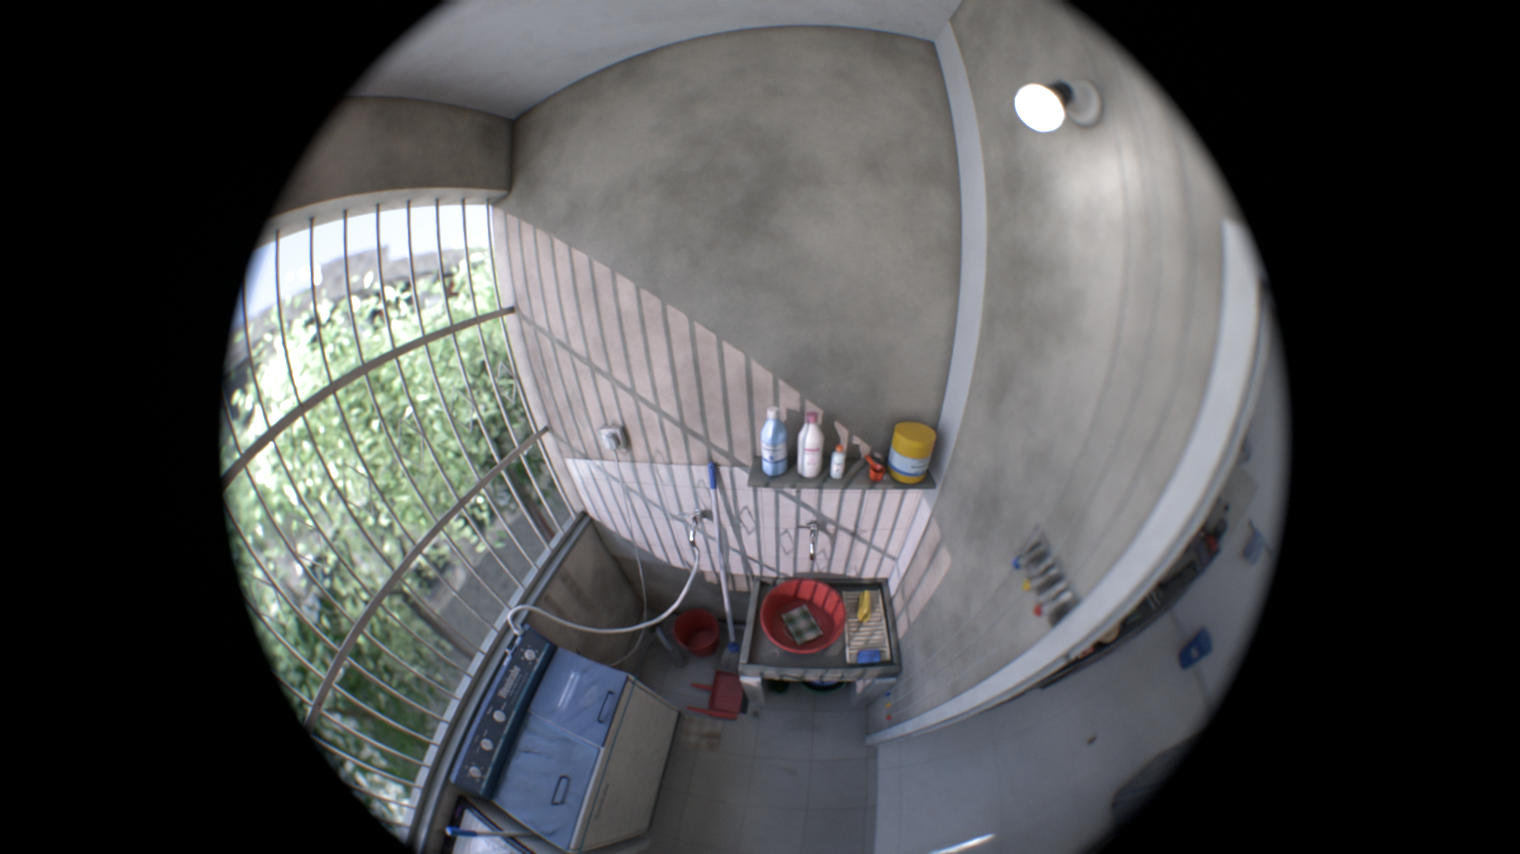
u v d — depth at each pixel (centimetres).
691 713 119.3
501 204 62.1
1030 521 40.9
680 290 77.8
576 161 56.4
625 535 137.3
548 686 68.1
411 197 26.1
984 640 46.3
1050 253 29.2
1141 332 14.7
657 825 56.1
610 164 57.9
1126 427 19.4
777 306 77.2
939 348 75.5
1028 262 35.9
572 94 41.3
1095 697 54.9
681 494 116.2
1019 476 46.0
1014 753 58.7
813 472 89.0
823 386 87.3
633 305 81.2
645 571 153.9
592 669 78.3
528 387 101.4
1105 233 15.5
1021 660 31.1
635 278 76.8
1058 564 30.6
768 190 60.9
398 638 146.6
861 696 105.7
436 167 27.0
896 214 59.1
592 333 87.1
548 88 35.6
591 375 95.1
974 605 54.8
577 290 79.7
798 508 111.7
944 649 62.9
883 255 65.7
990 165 35.2
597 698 68.7
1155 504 13.3
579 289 79.5
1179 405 9.8
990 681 37.3
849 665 97.1
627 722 69.8
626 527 133.6
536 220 66.8
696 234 69.1
